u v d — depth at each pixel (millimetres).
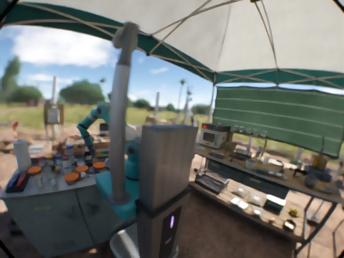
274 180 905
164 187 405
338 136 880
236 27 1153
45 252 400
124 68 318
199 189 1617
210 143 1795
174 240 585
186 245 918
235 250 838
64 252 510
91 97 26342
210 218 1299
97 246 741
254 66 1643
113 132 349
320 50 772
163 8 887
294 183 817
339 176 2016
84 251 647
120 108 341
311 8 462
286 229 825
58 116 2608
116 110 338
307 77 1149
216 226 1170
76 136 2243
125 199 412
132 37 307
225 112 2083
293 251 653
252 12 883
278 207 1137
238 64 1763
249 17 957
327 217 516
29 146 2226
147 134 359
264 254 731
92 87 24293
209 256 796
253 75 1725
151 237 391
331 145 955
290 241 795
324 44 676
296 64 1177
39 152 2058
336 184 1762
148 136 357
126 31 293
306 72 1146
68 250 536
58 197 515
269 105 1540
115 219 817
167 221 450
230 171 1259
